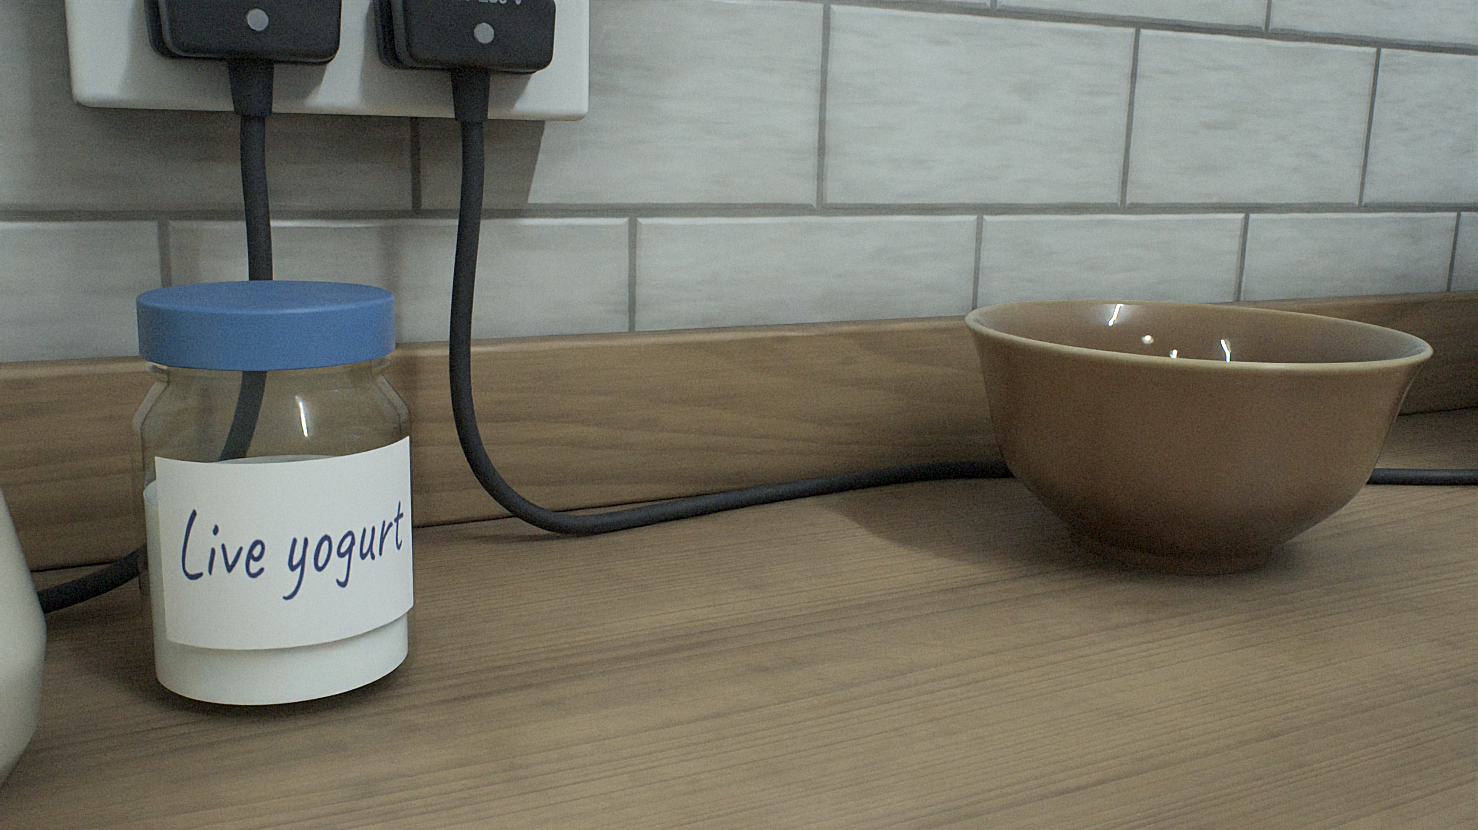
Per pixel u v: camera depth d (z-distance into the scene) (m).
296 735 0.294
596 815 0.263
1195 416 0.377
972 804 0.272
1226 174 0.609
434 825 0.258
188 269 0.411
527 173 0.455
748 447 0.497
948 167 0.536
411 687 0.320
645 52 0.467
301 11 0.354
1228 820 0.268
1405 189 0.669
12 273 0.389
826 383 0.508
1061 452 0.405
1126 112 0.574
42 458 0.386
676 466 0.484
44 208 0.390
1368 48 0.636
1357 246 0.660
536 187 0.458
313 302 0.296
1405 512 0.498
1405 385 0.392
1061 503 0.419
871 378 0.517
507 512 0.457
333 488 0.293
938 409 0.535
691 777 0.280
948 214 0.541
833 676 0.334
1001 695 0.325
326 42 0.359
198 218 0.410
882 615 0.377
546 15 0.385
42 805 0.261
